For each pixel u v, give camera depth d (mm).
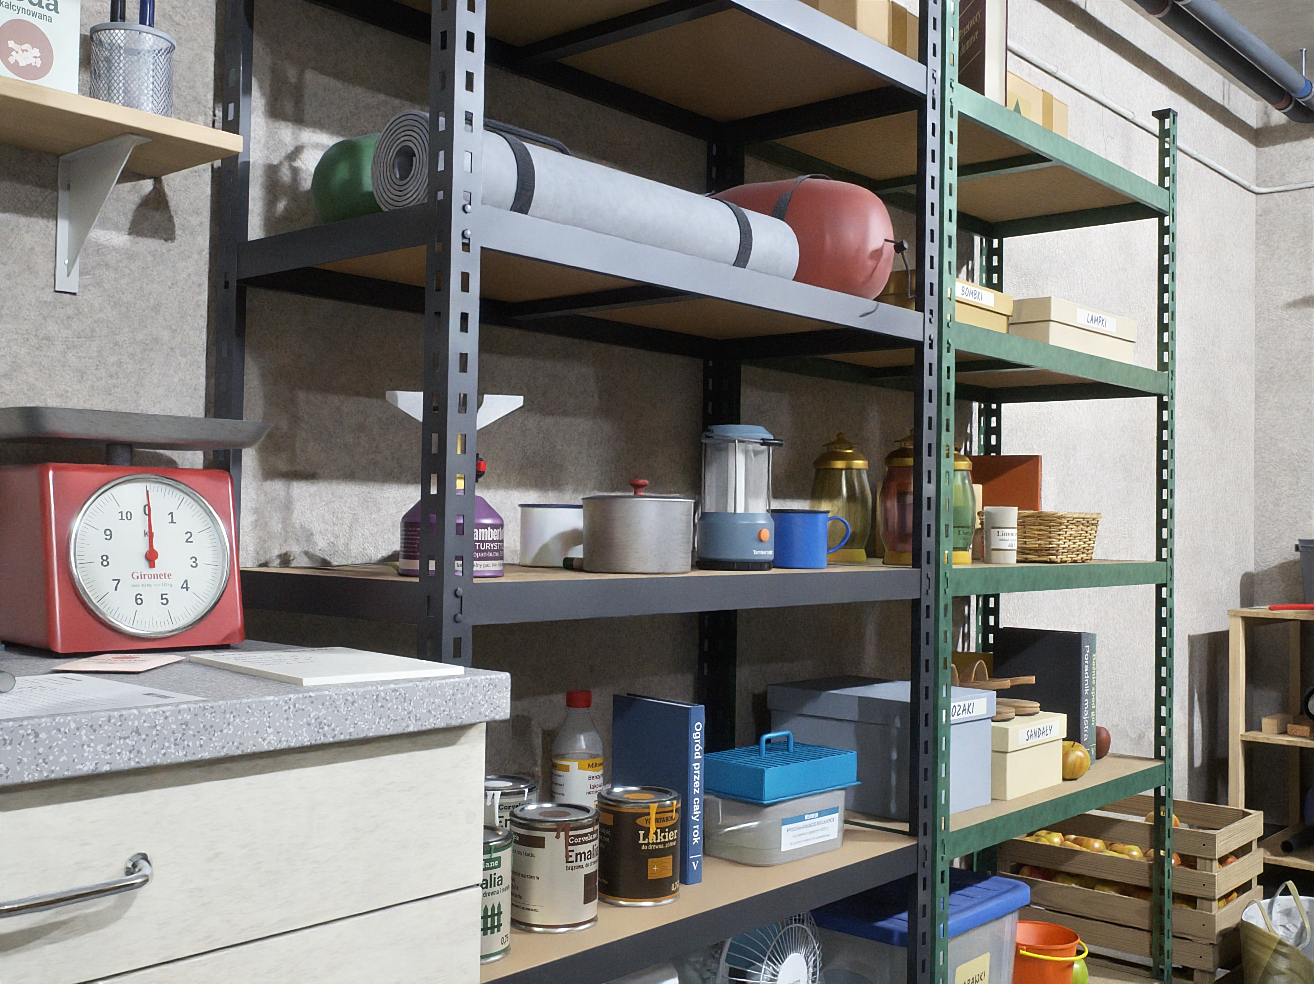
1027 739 2253
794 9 1692
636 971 1462
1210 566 3994
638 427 2109
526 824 1468
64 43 1335
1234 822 2822
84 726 886
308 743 1015
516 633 1914
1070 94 3292
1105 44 3450
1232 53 3556
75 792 912
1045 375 2623
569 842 1463
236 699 972
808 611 2451
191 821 975
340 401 1693
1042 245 3173
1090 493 3365
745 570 1725
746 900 1608
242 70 1559
